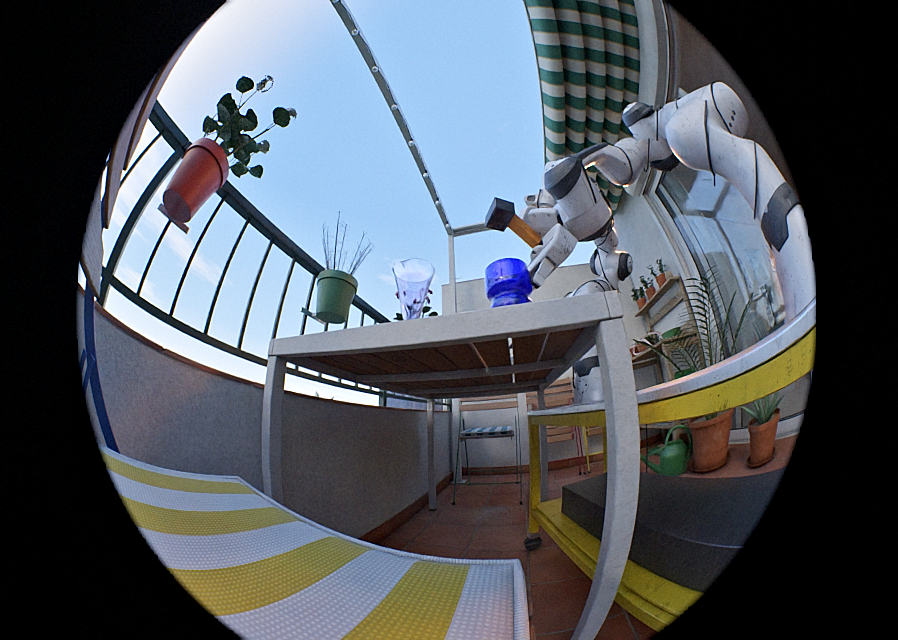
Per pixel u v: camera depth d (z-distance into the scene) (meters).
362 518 0.647
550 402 1.823
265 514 0.109
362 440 0.793
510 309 0.309
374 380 0.707
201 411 0.258
